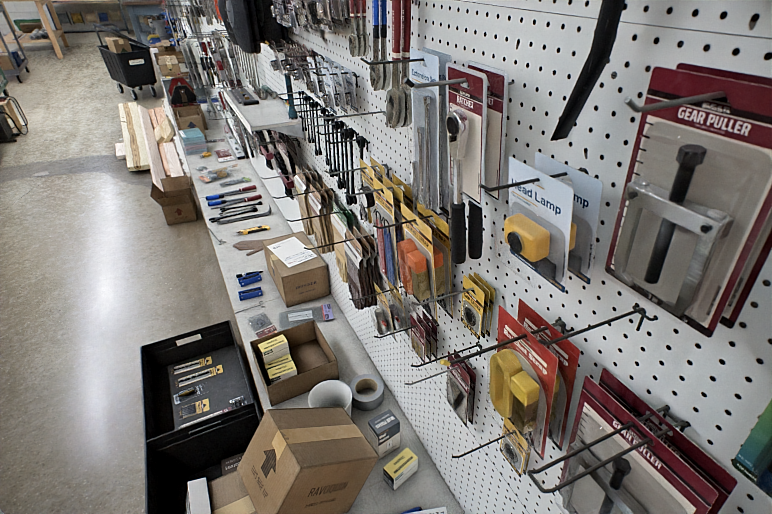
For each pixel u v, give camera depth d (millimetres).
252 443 1194
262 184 3059
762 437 424
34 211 3352
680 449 520
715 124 372
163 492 1536
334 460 1130
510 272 776
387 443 1380
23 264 2790
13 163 4101
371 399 1521
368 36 1006
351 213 1496
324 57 1345
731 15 399
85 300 2495
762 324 439
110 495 1606
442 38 783
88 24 10309
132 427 1827
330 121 1448
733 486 474
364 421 1507
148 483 1384
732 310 445
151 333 2270
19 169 3990
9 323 2353
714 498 462
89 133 4764
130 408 1902
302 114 1730
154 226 3154
